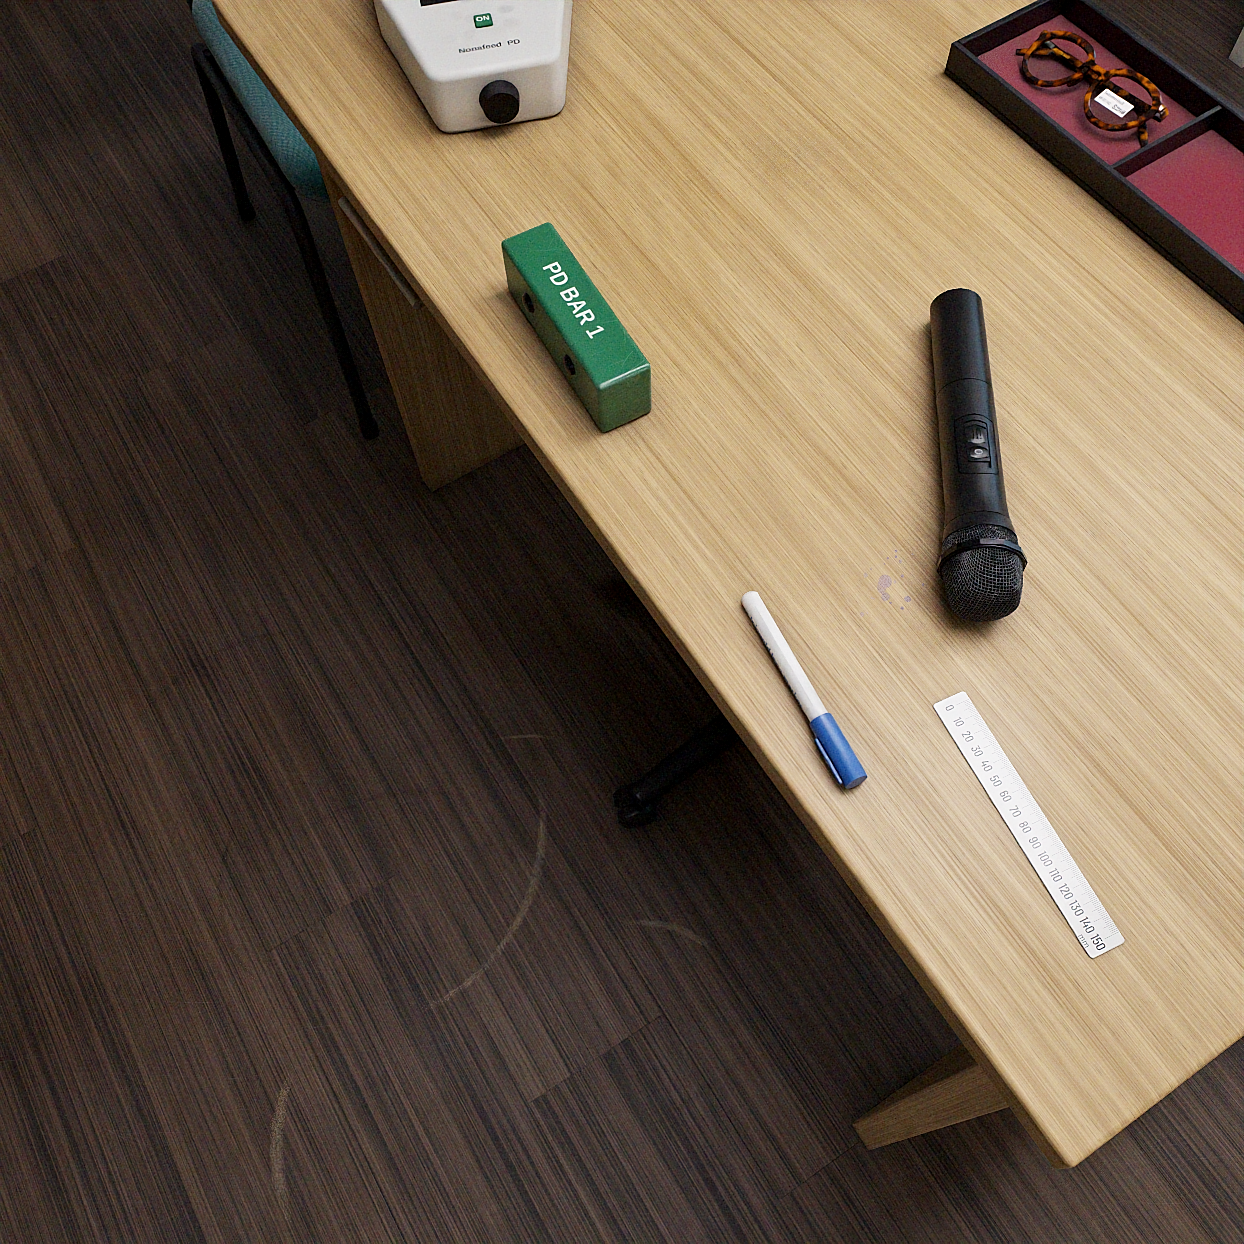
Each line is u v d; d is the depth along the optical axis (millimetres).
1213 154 877
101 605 1599
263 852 1431
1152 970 614
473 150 914
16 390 1777
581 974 1352
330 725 1506
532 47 885
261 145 1442
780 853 1410
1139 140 887
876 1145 1202
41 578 1622
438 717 1507
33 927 1398
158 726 1513
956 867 643
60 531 1657
